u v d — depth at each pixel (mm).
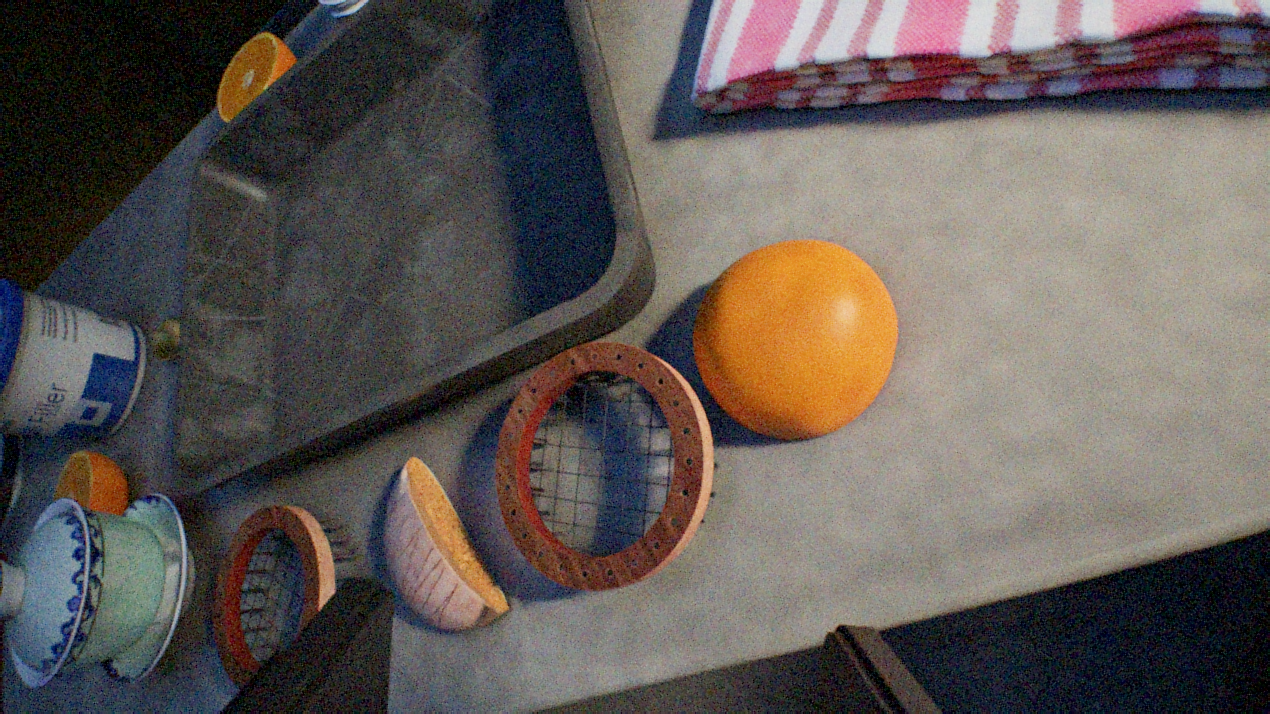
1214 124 176
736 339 205
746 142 255
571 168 296
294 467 359
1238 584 747
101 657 339
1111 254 183
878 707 83
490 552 274
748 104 251
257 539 324
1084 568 170
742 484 224
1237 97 174
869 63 214
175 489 422
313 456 336
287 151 410
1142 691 771
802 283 197
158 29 1279
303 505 347
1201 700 739
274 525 310
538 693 246
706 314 218
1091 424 176
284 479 361
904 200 217
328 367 357
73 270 621
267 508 316
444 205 337
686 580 226
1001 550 180
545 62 322
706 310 219
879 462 203
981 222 203
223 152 404
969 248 203
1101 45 180
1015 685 839
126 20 1245
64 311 452
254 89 428
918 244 212
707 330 216
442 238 332
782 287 199
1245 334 163
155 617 370
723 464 229
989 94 207
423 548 260
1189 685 749
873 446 205
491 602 255
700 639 219
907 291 210
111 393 465
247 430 365
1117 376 175
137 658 369
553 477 266
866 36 214
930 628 904
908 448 199
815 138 240
